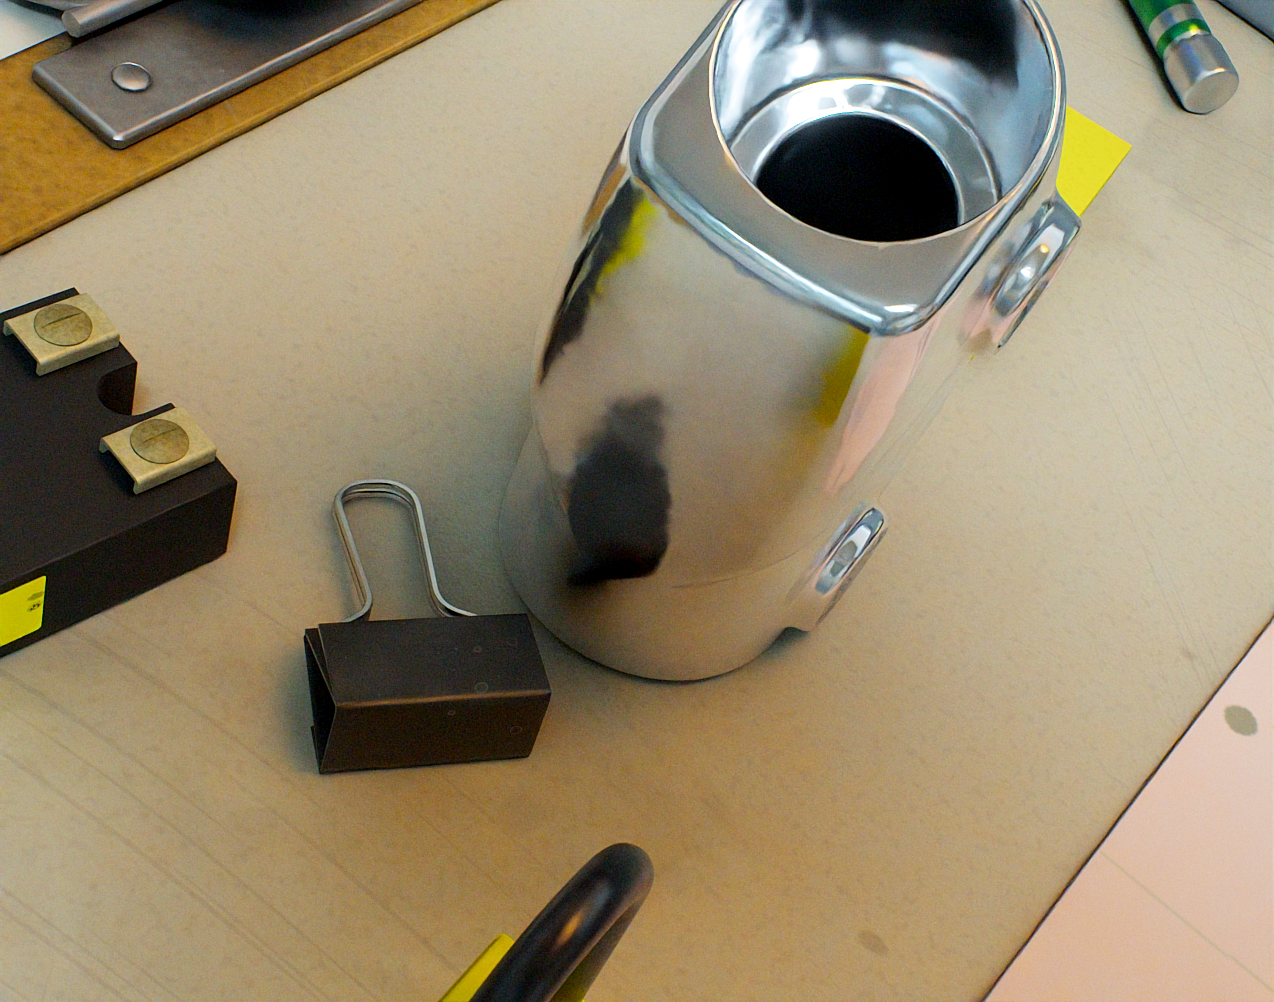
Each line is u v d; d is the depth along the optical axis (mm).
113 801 296
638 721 330
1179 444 408
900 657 354
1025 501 386
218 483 310
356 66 401
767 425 282
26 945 280
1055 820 342
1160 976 327
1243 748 361
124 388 323
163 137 374
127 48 379
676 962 306
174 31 385
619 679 334
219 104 383
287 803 303
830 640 352
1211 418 415
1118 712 361
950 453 388
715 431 287
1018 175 296
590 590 321
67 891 286
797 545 297
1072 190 430
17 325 312
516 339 373
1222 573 389
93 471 305
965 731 348
